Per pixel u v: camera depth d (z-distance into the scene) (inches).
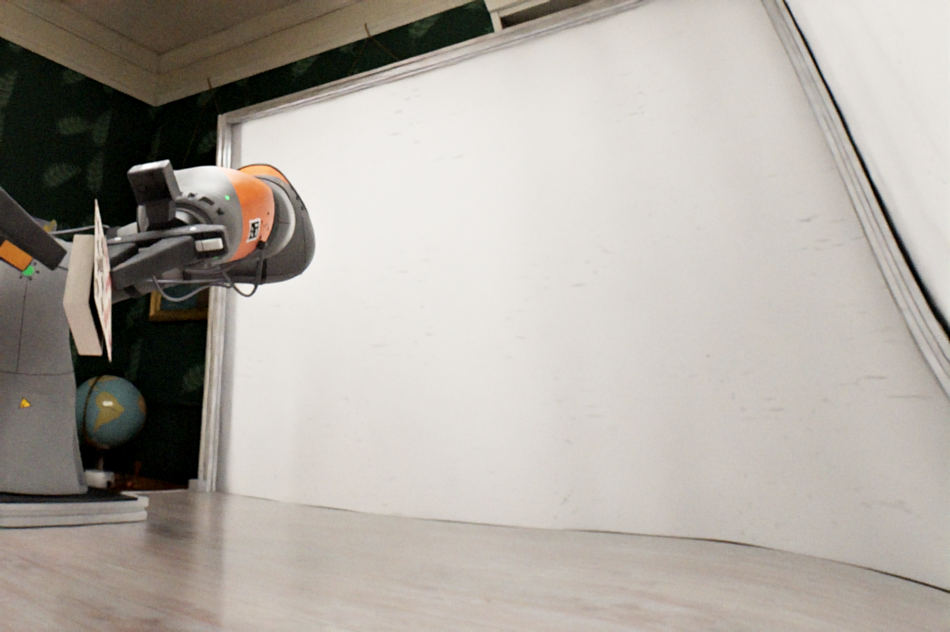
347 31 102.12
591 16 49.51
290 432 50.38
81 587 22.18
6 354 38.69
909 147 21.52
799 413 28.92
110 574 24.41
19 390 37.57
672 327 36.16
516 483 37.27
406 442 43.85
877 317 28.59
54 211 103.11
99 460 82.85
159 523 36.49
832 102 34.69
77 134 112.55
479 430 41.01
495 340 43.61
